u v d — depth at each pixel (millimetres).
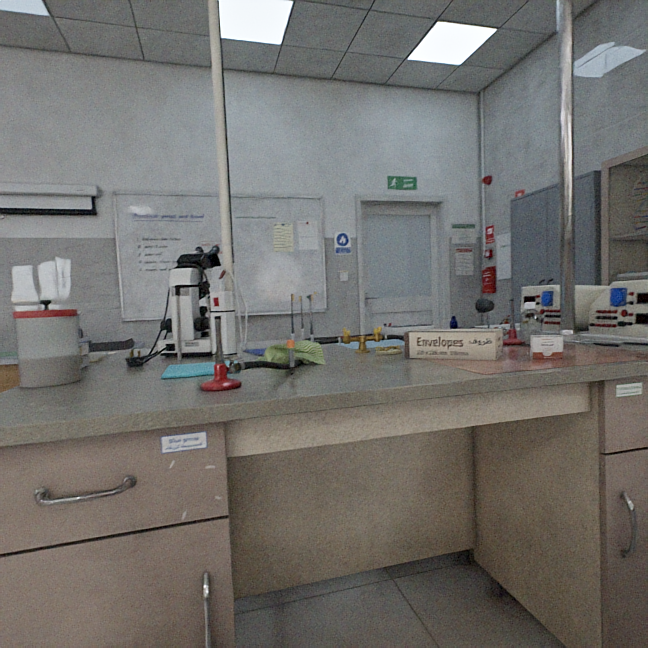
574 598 1118
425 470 1460
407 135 4868
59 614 720
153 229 4200
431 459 1464
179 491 761
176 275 1447
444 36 3934
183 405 749
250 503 1309
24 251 3943
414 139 4892
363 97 4715
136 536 745
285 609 1475
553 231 3556
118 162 4112
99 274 4109
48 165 3964
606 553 1021
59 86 3962
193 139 4278
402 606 1466
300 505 1350
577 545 1098
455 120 5015
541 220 3673
